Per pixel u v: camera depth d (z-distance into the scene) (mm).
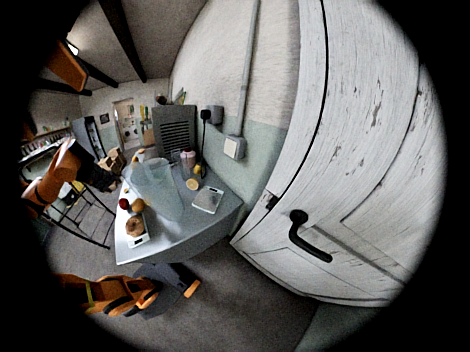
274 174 176
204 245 428
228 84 262
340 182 74
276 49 99
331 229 84
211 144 470
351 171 57
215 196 369
